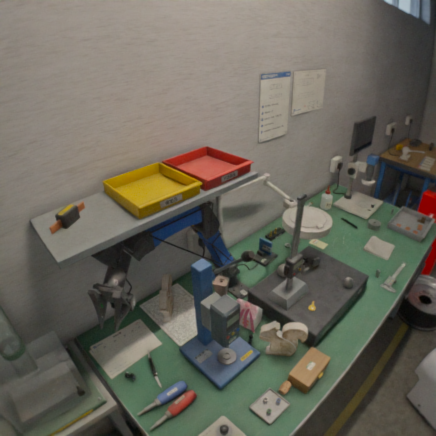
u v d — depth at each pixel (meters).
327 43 1.444
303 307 1.079
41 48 0.659
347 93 1.772
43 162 0.785
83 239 0.729
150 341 1.064
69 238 0.734
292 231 1.154
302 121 1.547
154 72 0.904
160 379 0.940
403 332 1.946
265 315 1.137
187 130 1.081
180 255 1.308
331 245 1.510
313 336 0.983
